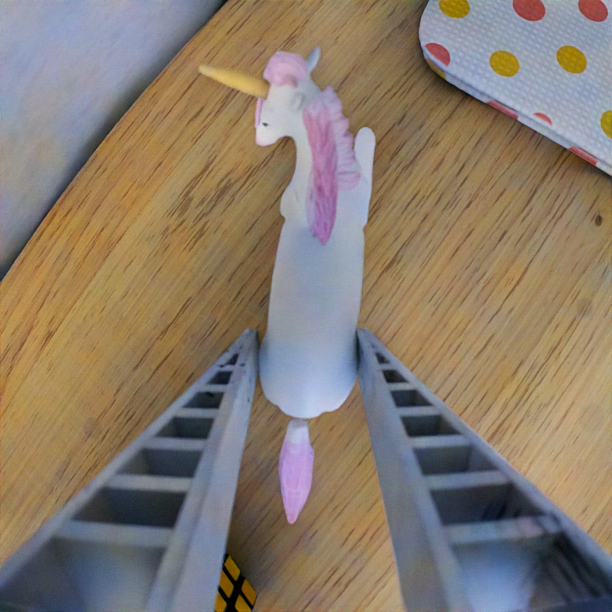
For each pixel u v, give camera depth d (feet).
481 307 0.605
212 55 0.669
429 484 0.215
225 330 0.621
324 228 0.361
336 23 0.664
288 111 0.324
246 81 0.319
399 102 0.643
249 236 0.633
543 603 0.183
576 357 0.590
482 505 0.216
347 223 0.397
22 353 0.634
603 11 0.587
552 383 0.588
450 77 0.625
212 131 0.654
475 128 0.633
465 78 0.588
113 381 0.621
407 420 0.287
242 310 0.622
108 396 0.619
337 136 0.334
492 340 0.599
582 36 0.583
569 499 0.568
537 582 0.186
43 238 0.652
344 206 0.380
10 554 0.601
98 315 0.633
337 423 0.599
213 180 0.645
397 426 0.271
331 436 0.598
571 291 0.600
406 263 0.617
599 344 0.589
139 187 0.651
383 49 0.655
